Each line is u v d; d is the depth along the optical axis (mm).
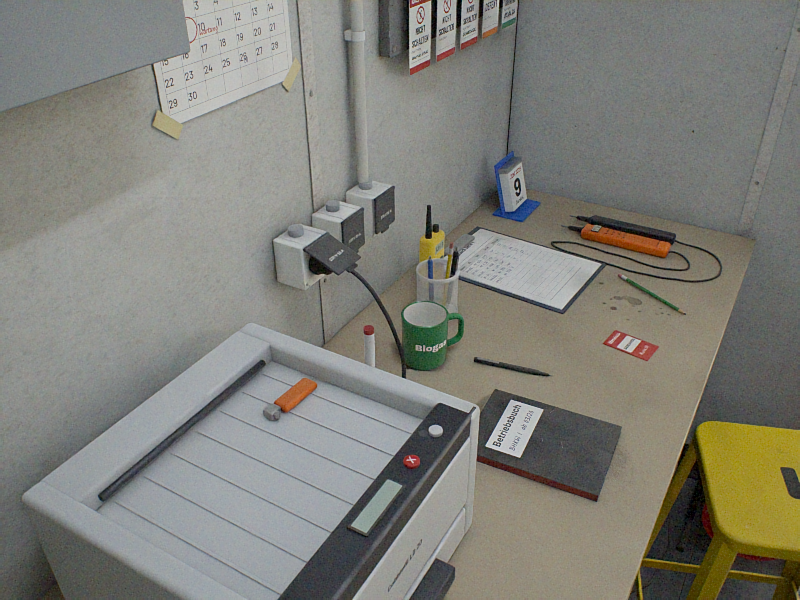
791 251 1642
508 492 1032
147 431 828
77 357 845
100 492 767
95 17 642
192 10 849
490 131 1751
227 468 817
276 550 724
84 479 767
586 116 1735
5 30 575
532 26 1697
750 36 1478
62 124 745
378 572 712
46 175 745
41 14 597
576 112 1743
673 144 1662
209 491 789
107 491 768
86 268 822
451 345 1326
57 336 812
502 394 1189
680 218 1738
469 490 915
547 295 1456
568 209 1794
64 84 634
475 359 1279
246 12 926
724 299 1449
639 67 1619
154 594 680
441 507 832
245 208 1036
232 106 956
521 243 1638
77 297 822
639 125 1681
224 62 917
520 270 1539
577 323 1382
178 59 851
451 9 1333
